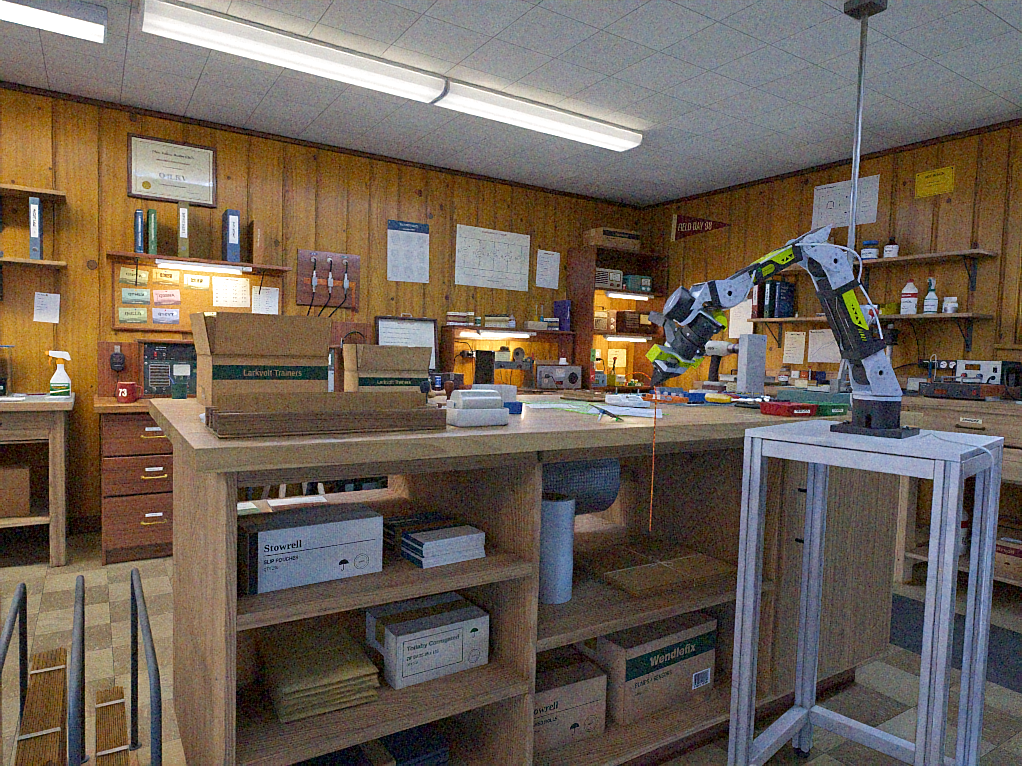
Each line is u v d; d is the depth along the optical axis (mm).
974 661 1479
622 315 5202
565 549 1590
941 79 2882
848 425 1456
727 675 1948
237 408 1142
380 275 4369
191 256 3754
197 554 1312
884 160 3877
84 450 3538
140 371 3380
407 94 3059
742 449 1902
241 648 1479
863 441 1298
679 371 1430
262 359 1557
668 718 1708
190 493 1402
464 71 2958
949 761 1526
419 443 1152
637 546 2010
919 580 3215
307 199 4081
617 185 4877
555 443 1313
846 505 1947
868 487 2006
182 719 1547
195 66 2997
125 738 1295
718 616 1977
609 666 1700
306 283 4091
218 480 1089
